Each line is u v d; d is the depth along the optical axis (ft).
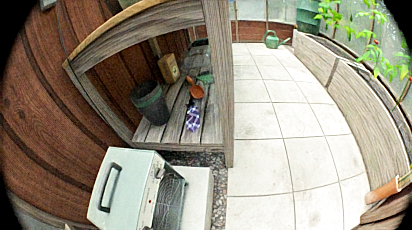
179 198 1.457
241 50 6.104
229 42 0.680
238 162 2.449
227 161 2.143
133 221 0.631
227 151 1.834
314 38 4.228
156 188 0.942
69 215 0.652
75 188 0.909
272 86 3.778
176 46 4.266
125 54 1.890
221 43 0.691
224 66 0.823
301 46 4.423
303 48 4.307
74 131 1.036
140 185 0.806
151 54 2.764
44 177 0.477
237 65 4.974
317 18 3.450
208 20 0.576
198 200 1.553
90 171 1.231
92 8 0.788
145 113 1.688
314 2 2.808
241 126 2.983
